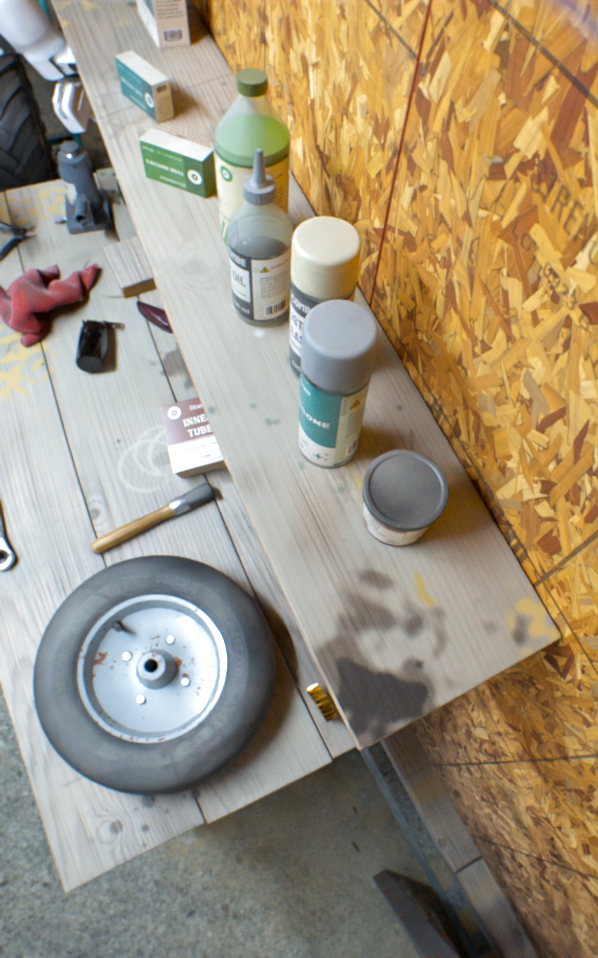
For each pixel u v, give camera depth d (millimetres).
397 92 549
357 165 678
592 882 838
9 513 1013
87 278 1256
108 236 1341
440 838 1440
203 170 764
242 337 717
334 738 989
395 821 1700
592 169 383
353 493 662
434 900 1619
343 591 611
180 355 1246
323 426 591
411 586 630
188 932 1439
